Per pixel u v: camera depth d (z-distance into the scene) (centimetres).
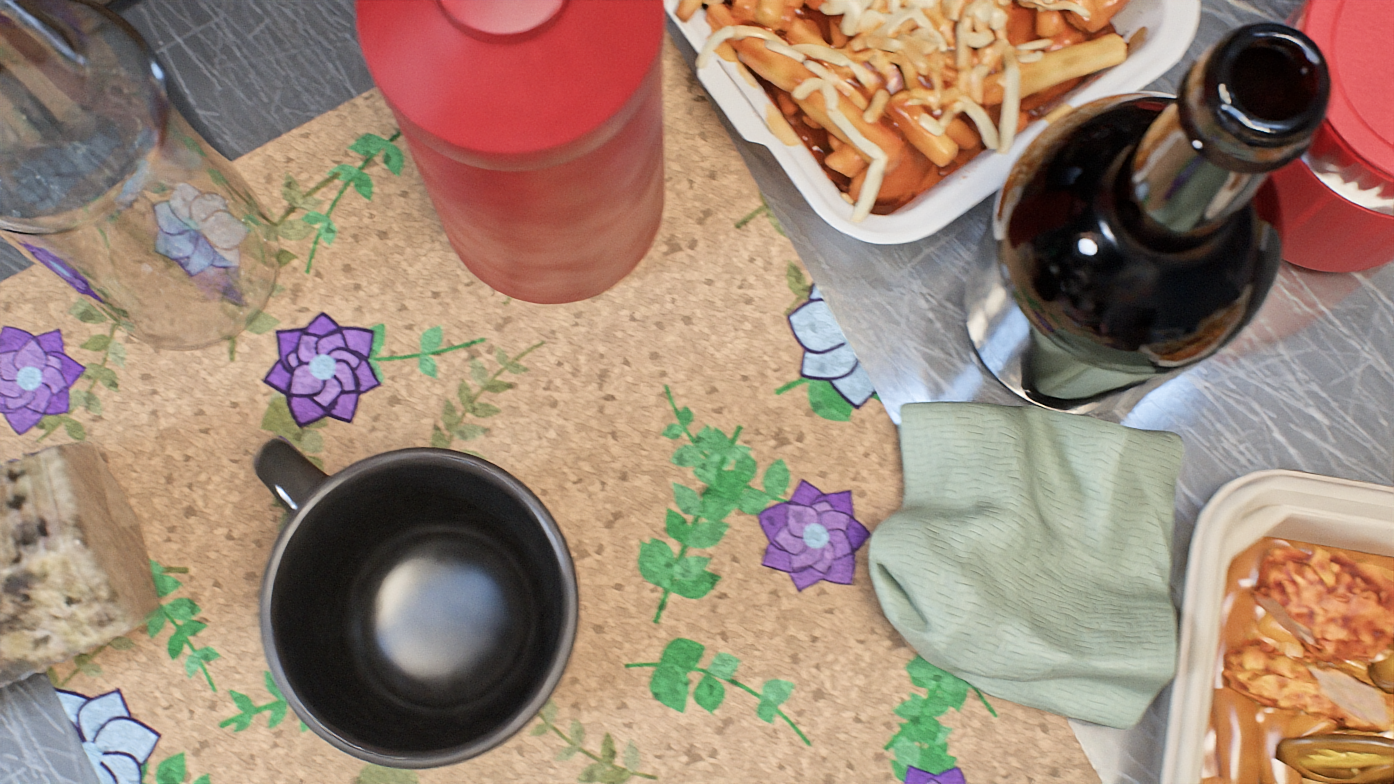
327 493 61.1
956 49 67.2
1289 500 66.1
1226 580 68.5
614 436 69.6
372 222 70.8
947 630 63.4
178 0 72.7
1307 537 68.4
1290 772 66.7
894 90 67.2
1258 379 70.6
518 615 67.4
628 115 53.6
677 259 70.7
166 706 67.9
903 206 70.6
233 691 68.0
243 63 72.3
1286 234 67.7
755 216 71.0
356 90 72.2
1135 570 67.4
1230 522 65.2
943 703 68.1
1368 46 60.2
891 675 68.2
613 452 69.5
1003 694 66.7
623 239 65.4
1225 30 72.8
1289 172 63.9
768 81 70.7
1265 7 73.0
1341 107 59.5
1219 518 65.2
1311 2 60.2
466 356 70.0
